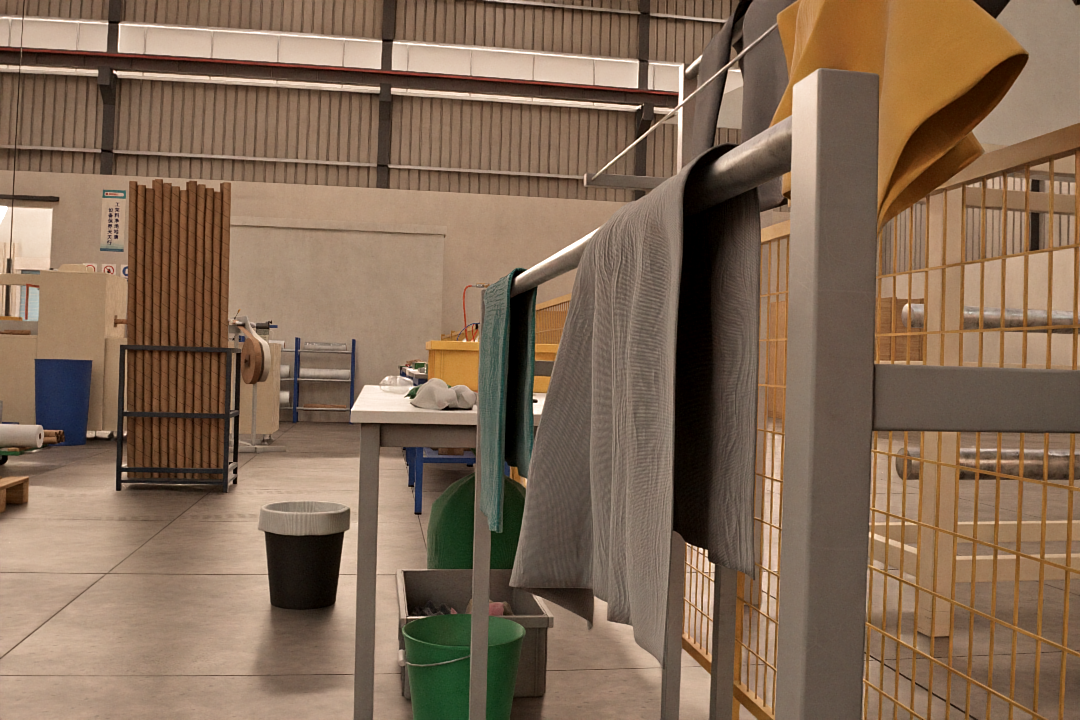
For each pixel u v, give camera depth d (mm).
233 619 3249
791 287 453
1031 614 3595
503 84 22385
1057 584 4125
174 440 6264
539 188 22994
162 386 6215
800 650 430
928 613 3276
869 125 434
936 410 441
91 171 21321
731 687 2121
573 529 821
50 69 21160
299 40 22070
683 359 710
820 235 429
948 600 1443
